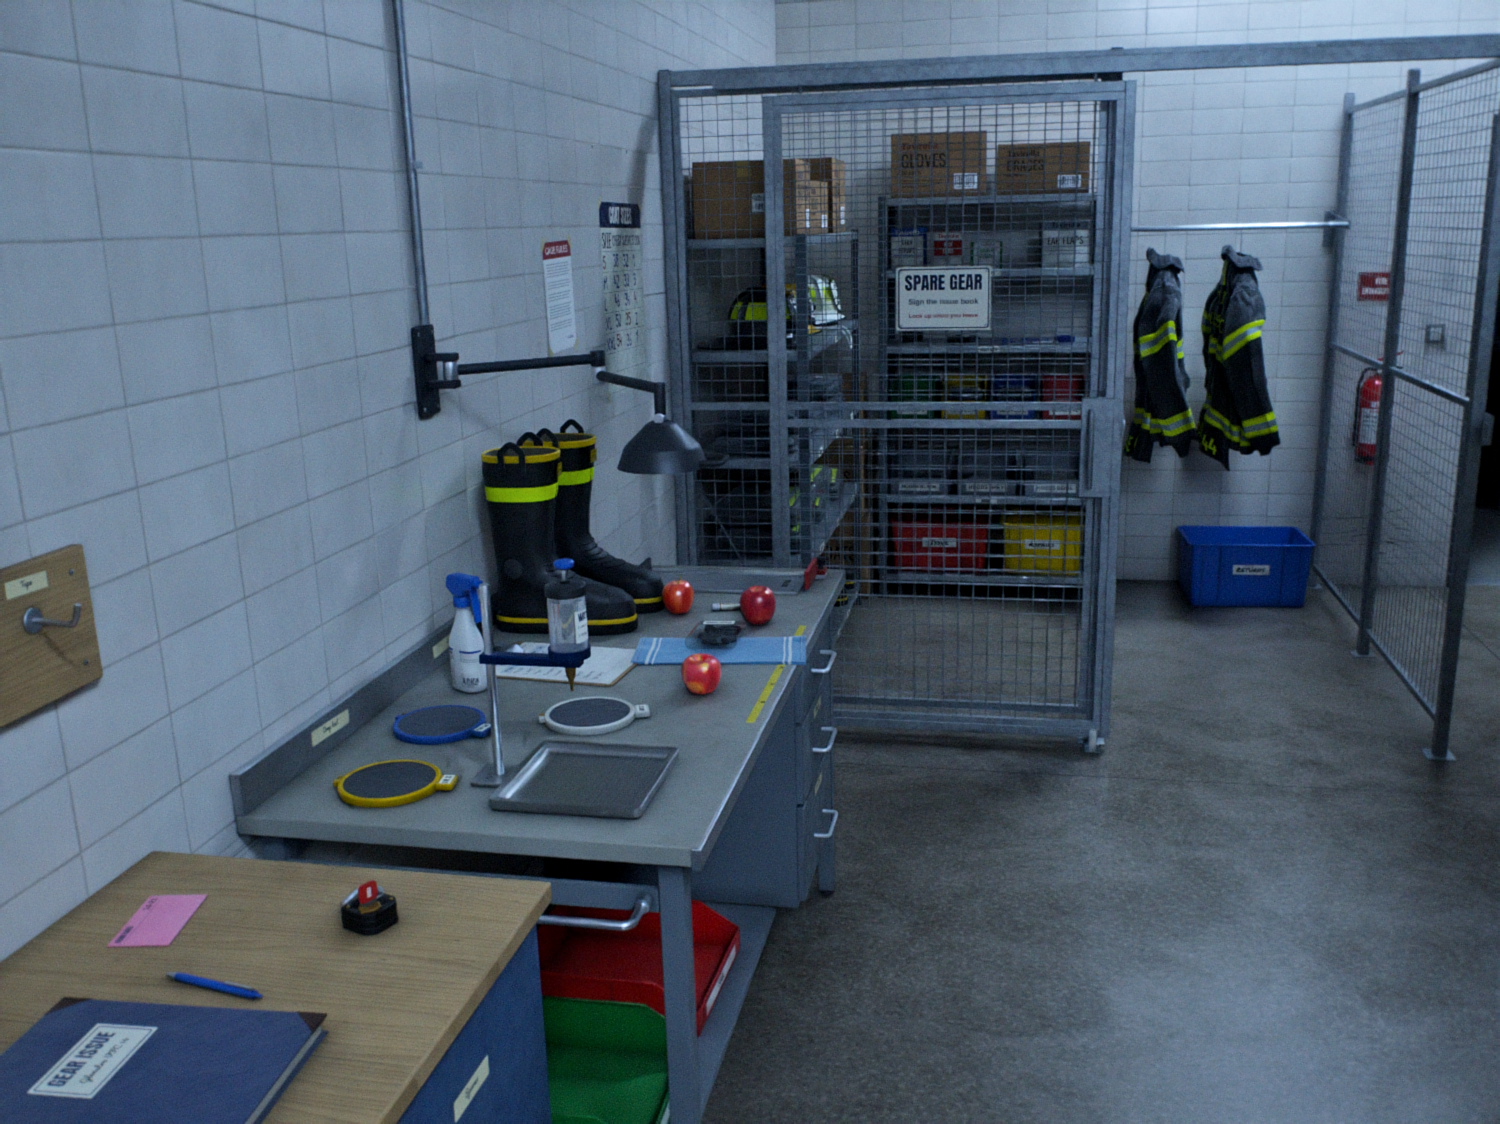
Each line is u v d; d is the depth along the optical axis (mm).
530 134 3251
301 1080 1353
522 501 2876
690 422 4625
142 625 1851
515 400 3198
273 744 2174
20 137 1598
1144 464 6488
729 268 5458
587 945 2990
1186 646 5599
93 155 1728
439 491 2794
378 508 2530
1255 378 5588
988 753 4546
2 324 1580
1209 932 3374
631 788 2129
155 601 1880
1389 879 3609
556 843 1972
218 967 1568
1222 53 3916
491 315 3041
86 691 1742
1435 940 3300
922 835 3956
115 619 1795
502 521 2901
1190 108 6046
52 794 1683
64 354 1685
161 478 1887
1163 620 5964
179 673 1937
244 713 2104
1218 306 5852
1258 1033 2951
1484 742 4507
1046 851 3833
